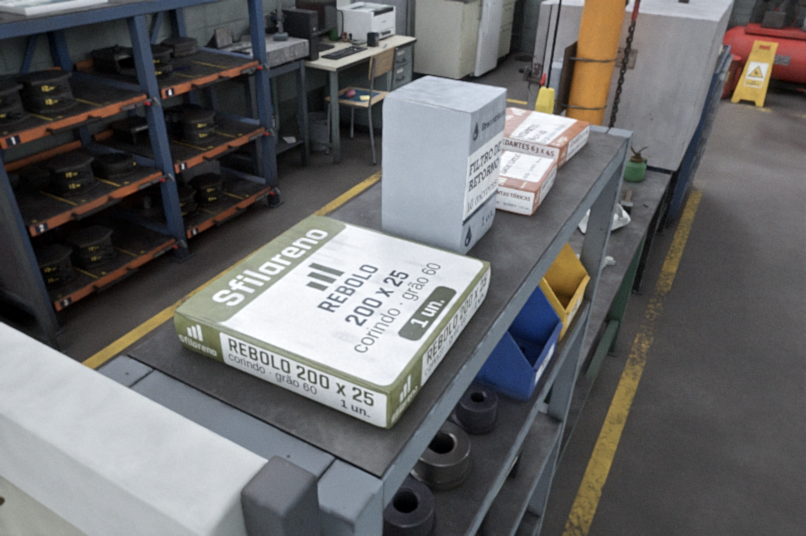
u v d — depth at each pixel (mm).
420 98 616
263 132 3768
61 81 2669
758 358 2879
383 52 4475
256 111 4021
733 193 4467
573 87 2643
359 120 5335
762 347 2950
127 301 3136
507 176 780
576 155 942
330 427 458
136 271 3136
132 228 3461
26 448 372
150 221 3547
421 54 6634
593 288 1178
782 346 2961
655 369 2794
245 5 4329
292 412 470
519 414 927
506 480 1225
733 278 3475
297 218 3958
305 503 320
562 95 2664
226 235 3745
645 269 3533
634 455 2363
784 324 3113
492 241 706
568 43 2900
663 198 3032
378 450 441
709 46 2623
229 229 3810
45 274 2889
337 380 455
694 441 2432
